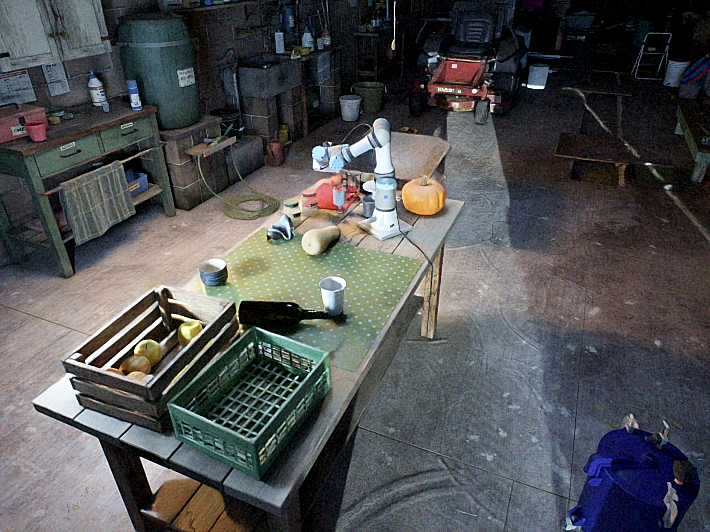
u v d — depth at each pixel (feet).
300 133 19.378
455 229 13.000
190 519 5.559
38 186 9.970
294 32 20.401
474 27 22.808
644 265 11.489
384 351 7.911
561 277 11.064
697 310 10.035
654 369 8.608
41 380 8.395
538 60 33.647
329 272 6.438
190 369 4.461
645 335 9.377
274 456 4.028
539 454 7.146
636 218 13.536
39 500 6.548
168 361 4.992
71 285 10.808
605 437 5.835
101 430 4.312
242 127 16.052
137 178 13.254
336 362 5.017
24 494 6.621
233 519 5.558
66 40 10.824
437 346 9.117
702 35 29.845
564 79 28.620
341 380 4.816
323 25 22.581
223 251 12.043
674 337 9.328
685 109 19.043
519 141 19.123
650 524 5.300
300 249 6.941
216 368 4.443
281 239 7.186
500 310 10.039
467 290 10.638
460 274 11.170
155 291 5.132
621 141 18.990
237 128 15.978
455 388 8.234
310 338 5.331
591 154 17.757
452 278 11.032
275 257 6.758
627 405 7.921
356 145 6.915
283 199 14.602
